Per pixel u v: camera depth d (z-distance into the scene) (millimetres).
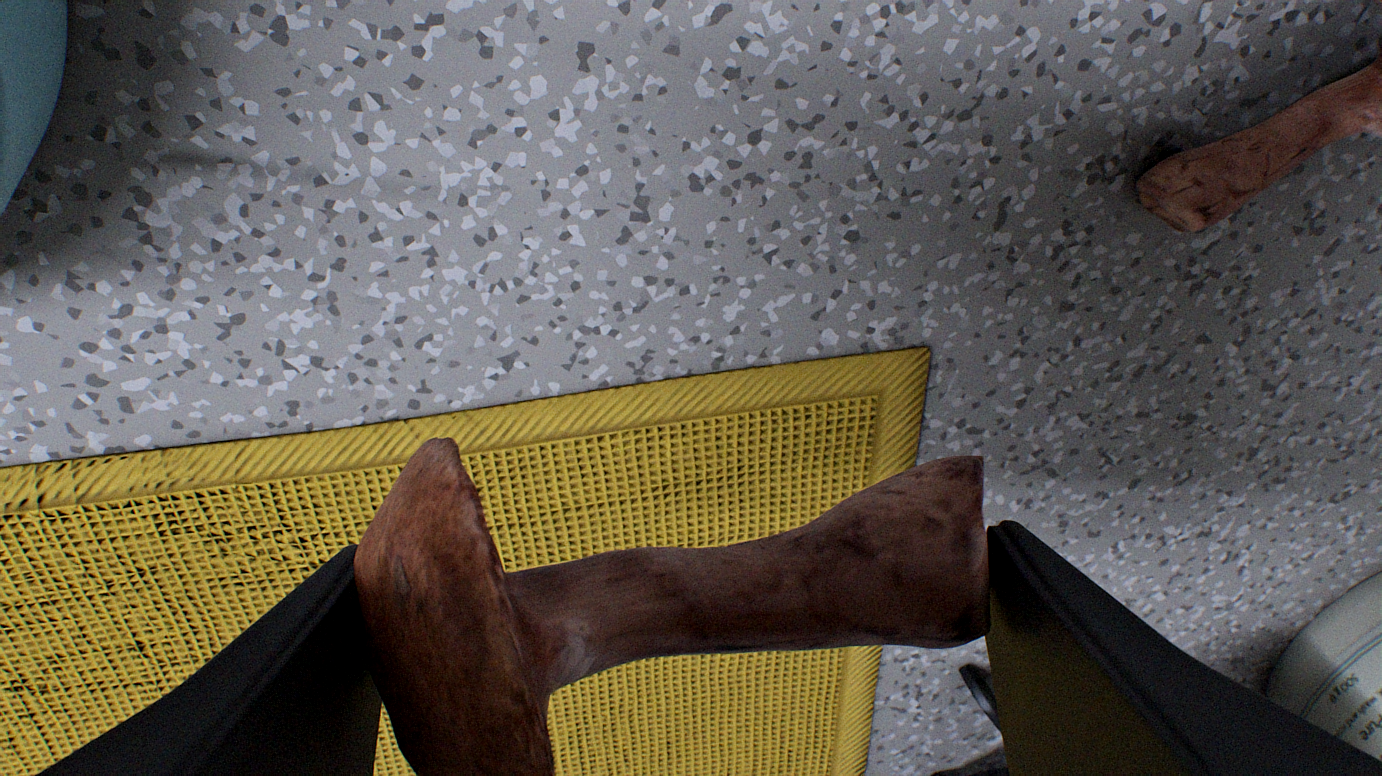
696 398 248
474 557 83
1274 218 251
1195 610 338
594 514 263
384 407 234
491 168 207
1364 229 258
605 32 195
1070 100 222
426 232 212
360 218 207
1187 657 81
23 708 265
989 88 217
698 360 243
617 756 324
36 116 162
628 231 220
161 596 252
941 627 98
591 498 260
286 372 224
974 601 98
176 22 180
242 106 191
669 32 198
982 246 240
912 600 97
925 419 267
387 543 91
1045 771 94
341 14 185
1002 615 104
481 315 225
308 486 241
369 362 227
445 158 204
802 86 209
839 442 264
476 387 236
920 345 253
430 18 188
